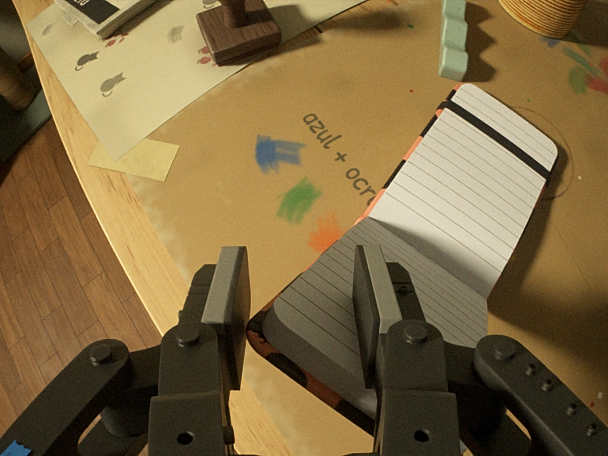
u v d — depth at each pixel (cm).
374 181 22.8
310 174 22.9
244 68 24.1
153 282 21.9
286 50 24.3
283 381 21.1
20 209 101.0
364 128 23.4
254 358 21.3
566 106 24.1
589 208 22.9
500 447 9.2
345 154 23.1
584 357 21.4
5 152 101.7
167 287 21.8
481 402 9.1
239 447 20.6
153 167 22.9
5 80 87.4
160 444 6.5
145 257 22.1
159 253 22.1
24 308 96.6
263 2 23.2
